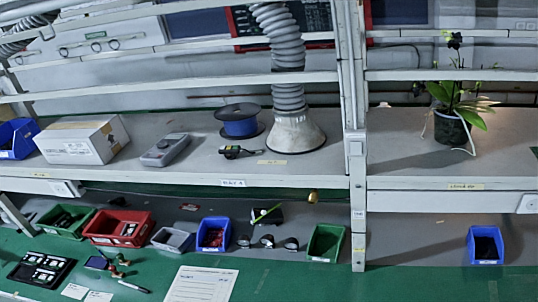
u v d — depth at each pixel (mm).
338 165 986
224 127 1208
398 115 1192
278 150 1072
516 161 891
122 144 1230
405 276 1174
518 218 1313
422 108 1216
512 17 2858
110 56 1294
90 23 787
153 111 4376
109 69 4090
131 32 3713
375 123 1163
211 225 1496
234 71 3824
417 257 1239
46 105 4675
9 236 1599
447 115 931
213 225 1494
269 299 1169
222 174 1024
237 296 1195
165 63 3906
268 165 1029
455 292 1079
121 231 1550
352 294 1143
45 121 1582
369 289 1151
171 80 862
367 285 1166
